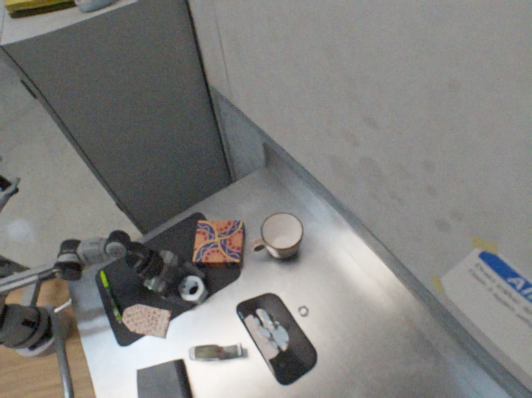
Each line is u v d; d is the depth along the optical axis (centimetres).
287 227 61.9
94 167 80.5
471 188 27.2
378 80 31.2
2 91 337.1
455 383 42.5
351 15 28.7
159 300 56.7
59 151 235.0
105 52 60.6
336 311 53.3
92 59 59.7
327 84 39.7
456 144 26.3
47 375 63.5
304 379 46.2
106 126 74.2
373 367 46.1
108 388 46.4
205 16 60.9
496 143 22.3
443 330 41.8
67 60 56.4
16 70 51.9
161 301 56.6
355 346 48.9
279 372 44.9
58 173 216.5
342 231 57.8
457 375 43.2
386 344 48.3
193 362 49.2
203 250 58.8
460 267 33.7
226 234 60.6
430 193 33.2
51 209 192.7
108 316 54.9
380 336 49.4
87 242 45.0
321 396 44.1
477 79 20.9
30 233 180.6
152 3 59.1
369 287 55.5
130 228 176.7
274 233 62.6
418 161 32.5
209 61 74.7
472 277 32.4
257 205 69.8
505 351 32.8
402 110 30.6
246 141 82.8
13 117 288.3
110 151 80.3
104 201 192.4
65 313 72.6
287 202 69.6
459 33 20.2
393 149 35.3
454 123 25.3
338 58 34.7
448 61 22.3
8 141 257.8
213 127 99.0
